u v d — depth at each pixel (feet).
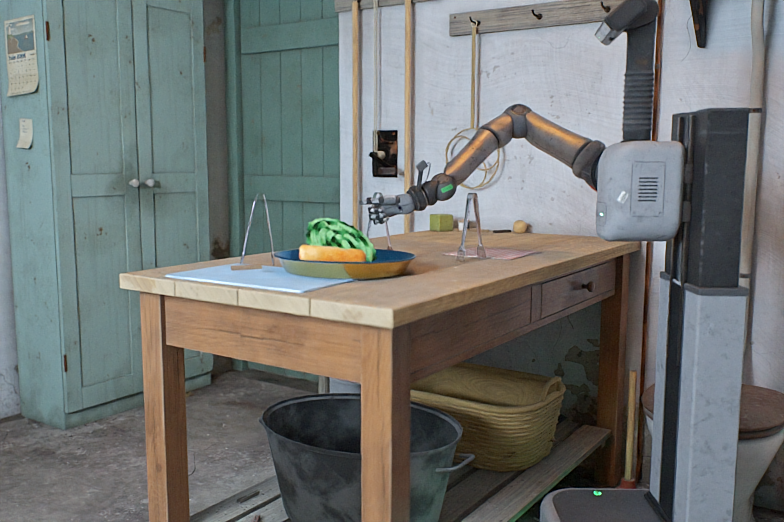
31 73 9.969
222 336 5.556
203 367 12.316
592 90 8.663
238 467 9.188
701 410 5.529
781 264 7.776
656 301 8.514
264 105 12.590
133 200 10.973
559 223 9.049
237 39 12.682
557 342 9.224
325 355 5.031
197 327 5.695
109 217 10.698
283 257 5.611
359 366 4.883
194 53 11.682
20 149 10.297
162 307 5.860
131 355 11.161
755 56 7.557
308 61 11.985
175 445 6.070
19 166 10.353
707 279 5.448
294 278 5.553
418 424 6.920
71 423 10.510
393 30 10.036
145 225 11.177
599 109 8.643
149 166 11.157
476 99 9.475
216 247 12.981
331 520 6.034
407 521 4.983
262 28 12.342
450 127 9.715
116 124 10.677
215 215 12.909
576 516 6.154
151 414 6.029
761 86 7.578
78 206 10.289
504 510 6.611
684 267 5.680
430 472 5.924
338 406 7.216
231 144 12.919
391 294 4.994
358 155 10.566
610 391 8.559
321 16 11.752
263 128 12.656
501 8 9.091
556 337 9.225
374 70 10.056
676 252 5.910
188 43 11.606
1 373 10.740
